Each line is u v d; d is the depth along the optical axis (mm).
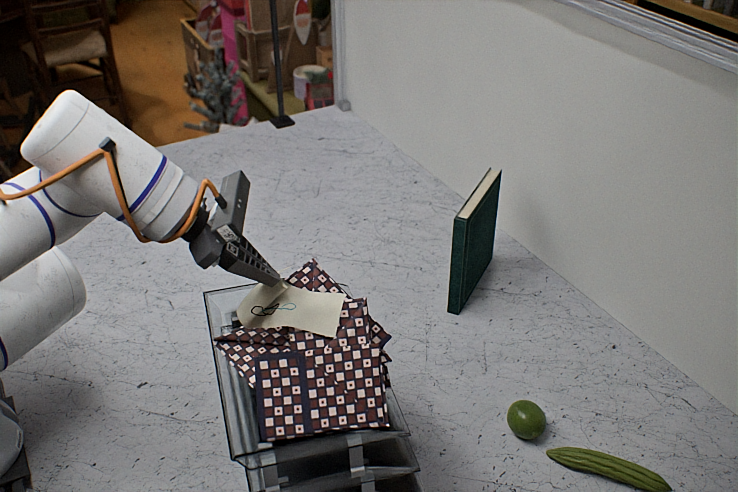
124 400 1387
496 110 1708
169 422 1343
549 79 1520
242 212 952
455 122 1872
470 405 1366
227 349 1086
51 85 3784
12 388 1416
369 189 1987
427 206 1915
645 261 1428
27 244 914
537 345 1492
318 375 1013
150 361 1470
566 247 1626
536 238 1713
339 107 2387
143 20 5575
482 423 1331
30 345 1207
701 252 1303
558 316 1562
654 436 1302
